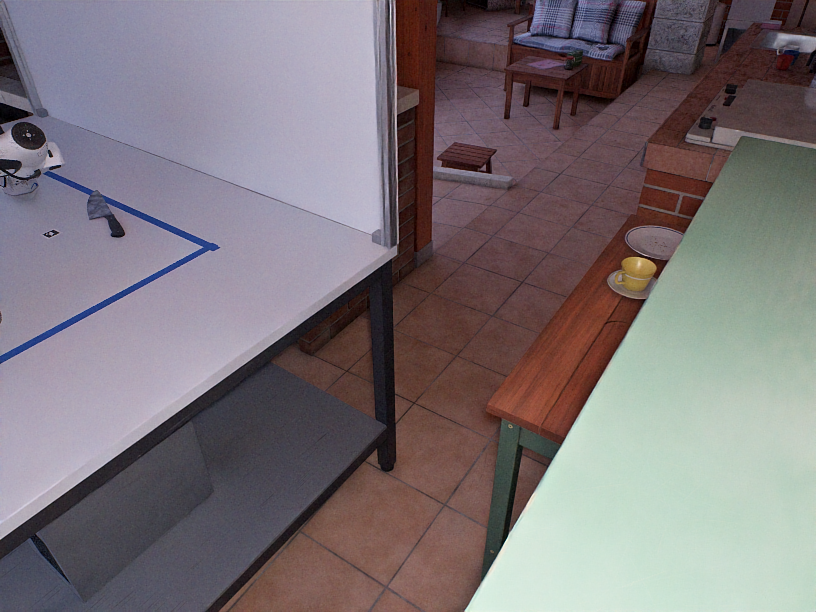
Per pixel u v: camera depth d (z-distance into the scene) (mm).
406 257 2869
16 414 1049
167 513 1533
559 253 3095
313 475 1697
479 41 6732
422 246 2968
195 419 1870
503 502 1444
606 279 1616
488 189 3725
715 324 427
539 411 1230
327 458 1745
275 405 1916
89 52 1907
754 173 632
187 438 1496
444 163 4096
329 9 1277
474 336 2559
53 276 1398
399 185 2600
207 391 1148
